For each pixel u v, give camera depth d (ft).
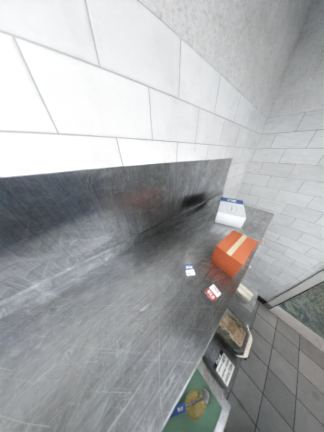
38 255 0.712
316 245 2.571
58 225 0.717
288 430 2.261
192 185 1.571
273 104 2.282
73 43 0.464
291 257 3.055
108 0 0.469
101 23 0.487
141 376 0.511
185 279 0.921
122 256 1.129
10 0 0.341
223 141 1.637
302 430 2.251
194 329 0.655
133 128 0.775
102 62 0.545
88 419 0.418
